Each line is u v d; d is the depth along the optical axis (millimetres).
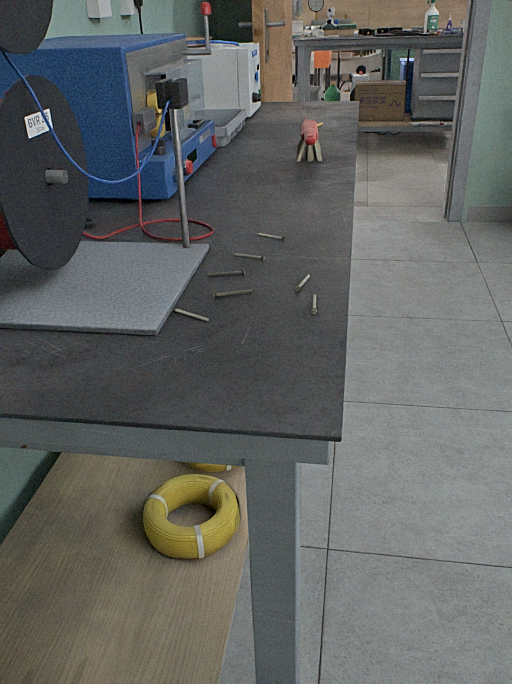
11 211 647
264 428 508
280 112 1889
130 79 998
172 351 625
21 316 689
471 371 2051
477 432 1768
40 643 1022
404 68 5431
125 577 1133
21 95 655
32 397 560
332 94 5067
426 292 2600
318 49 4639
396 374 2051
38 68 997
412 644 1201
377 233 3258
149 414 531
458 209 3339
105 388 569
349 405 1905
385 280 2723
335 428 505
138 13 1898
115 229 967
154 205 1074
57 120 736
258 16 2243
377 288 2652
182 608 1071
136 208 1062
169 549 1146
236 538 1206
